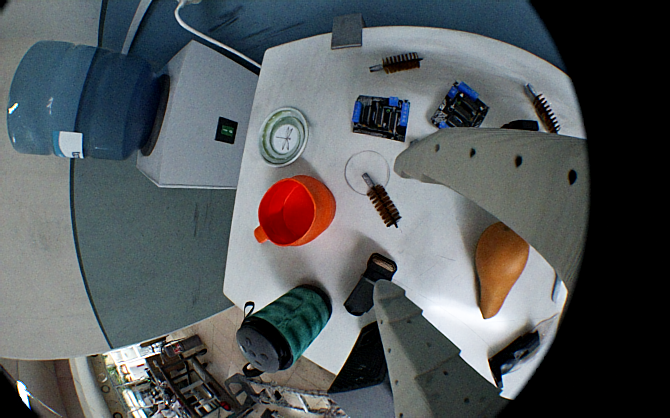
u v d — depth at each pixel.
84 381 1.587
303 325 0.170
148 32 0.358
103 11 0.207
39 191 0.327
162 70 0.433
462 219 0.132
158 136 0.370
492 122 0.100
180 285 0.895
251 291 0.338
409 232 0.174
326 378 0.989
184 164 0.380
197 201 0.889
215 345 2.023
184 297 0.927
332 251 0.237
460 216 0.134
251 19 0.329
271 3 0.267
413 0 0.145
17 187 0.245
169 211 0.782
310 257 0.259
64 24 0.172
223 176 0.469
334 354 0.217
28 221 0.290
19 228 0.254
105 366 3.354
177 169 0.370
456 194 0.138
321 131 0.251
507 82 0.070
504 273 0.060
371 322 0.190
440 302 0.136
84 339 0.438
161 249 0.780
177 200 0.803
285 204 0.287
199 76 0.347
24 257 0.262
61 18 0.142
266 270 0.313
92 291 0.514
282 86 0.297
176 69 0.339
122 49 0.406
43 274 0.330
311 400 1.029
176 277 0.868
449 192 0.144
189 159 0.386
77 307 0.444
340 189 0.234
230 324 1.764
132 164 0.612
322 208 0.201
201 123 0.386
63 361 1.098
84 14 0.183
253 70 0.613
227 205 1.045
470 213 0.126
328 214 0.206
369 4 0.204
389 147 0.192
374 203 0.204
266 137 0.302
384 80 0.188
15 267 0.215
